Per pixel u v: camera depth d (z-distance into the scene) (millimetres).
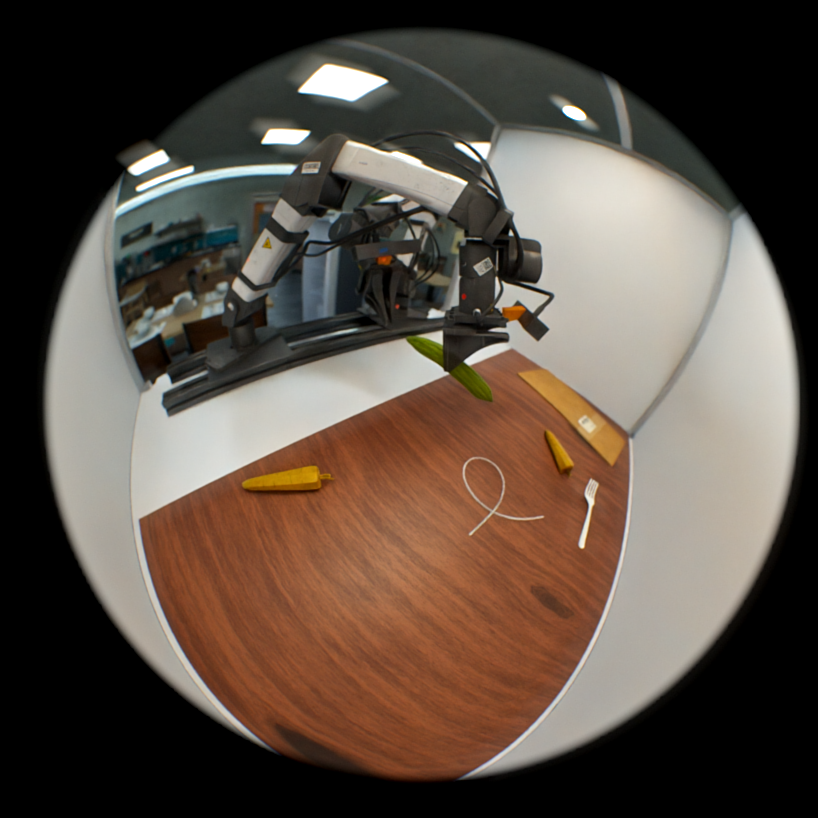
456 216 228
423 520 289
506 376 653
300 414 380
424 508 303
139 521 122
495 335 309
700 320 301
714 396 206
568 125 546
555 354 747
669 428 370
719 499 105
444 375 580
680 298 337
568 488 377
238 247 2873
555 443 438
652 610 103
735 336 137
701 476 175
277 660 101
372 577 217
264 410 363
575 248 537
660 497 273
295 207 216
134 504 133
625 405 603
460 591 220
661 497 270
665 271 342
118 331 157
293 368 471
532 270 265
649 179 197
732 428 125
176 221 1610
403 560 241
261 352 416
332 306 1557
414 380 535
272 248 262
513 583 233
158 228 1331
